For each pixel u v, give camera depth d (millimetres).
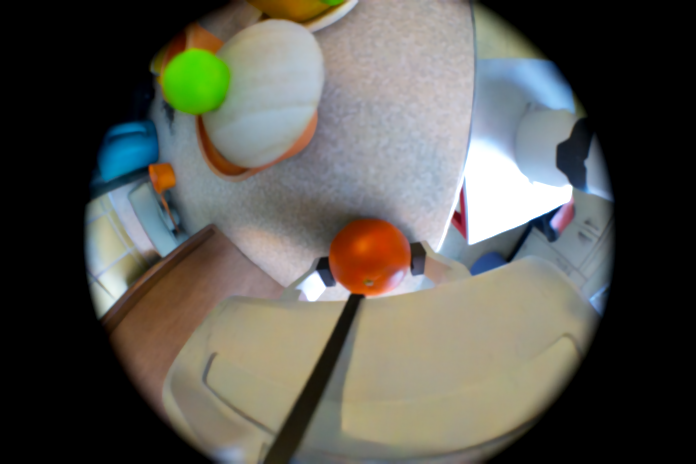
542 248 549
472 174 191
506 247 951
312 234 109
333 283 95
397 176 76
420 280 119
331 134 68
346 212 94
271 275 157
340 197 89
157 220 100
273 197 97
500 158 155
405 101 51
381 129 63
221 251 123
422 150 64
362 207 90
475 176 191
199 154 81
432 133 58
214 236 123
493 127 131
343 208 93
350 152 73
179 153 81
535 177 124
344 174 81
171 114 52
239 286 121
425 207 82
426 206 82
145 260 132
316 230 106
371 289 76
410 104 52
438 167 67
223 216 119
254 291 131
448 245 1089
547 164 82
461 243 1051
